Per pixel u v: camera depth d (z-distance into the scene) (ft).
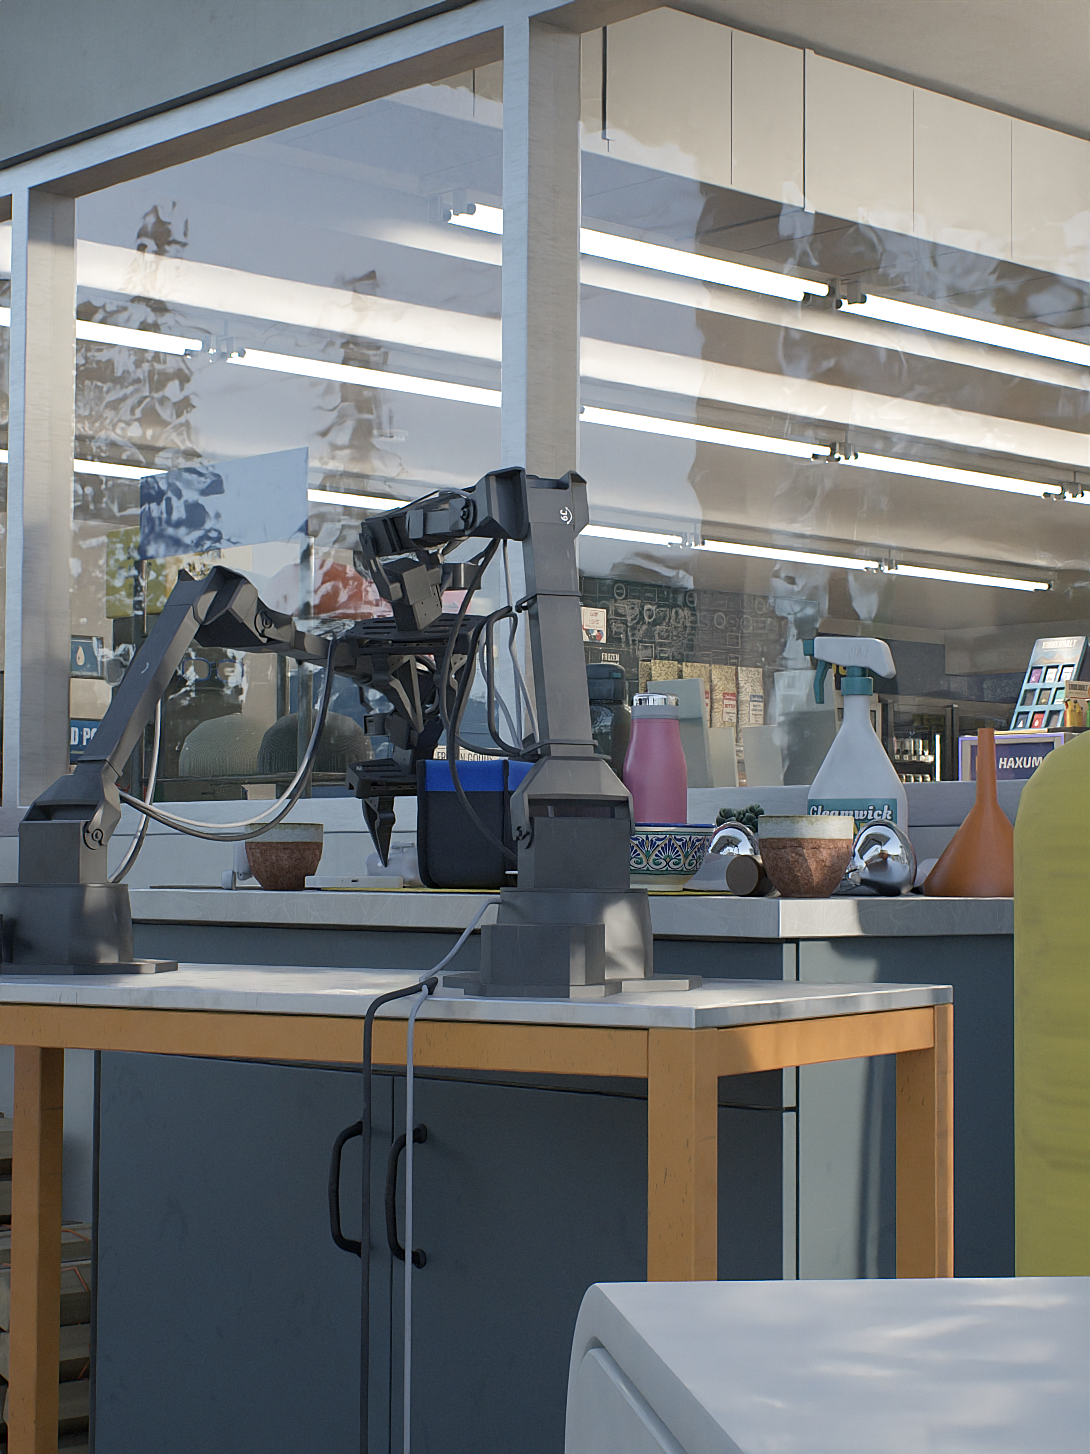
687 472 32.883
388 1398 9.128
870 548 40.186
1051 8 15.221
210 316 23.805
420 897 8.907
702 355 23.430
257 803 12.840
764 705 47.249
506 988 6.663
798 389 27.216
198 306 23.386
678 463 32.167
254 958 9.785
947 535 38.825
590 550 40.879
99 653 37.795
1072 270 17.560
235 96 13.210
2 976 7.764
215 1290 9.878
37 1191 9.097
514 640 7.646
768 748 11.958
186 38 13.398
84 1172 13.656
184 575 8.770
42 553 14.583
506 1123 8.744
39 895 8.045
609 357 25.587
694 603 46.128
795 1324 1.348
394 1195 8.948
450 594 29.082
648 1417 1.292
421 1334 9.013
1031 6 15.188
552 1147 8.579
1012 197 17.138
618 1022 6.314
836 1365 1.236
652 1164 6.249
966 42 15.851
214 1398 9.856
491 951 6.703
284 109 13.053
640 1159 8.285
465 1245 8.868
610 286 20.800
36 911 8.039
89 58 14.047
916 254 16.913
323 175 18.899
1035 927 2.400
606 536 36.859
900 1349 1.278
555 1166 8.565
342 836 12.219
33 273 14.607
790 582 45.190
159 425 29.644
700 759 12.017
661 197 15.526
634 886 8.323
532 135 11.626
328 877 9.473
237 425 29.613
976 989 8.488
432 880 9.081
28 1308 9.092
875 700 52.251
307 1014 6.894
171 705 15.416
